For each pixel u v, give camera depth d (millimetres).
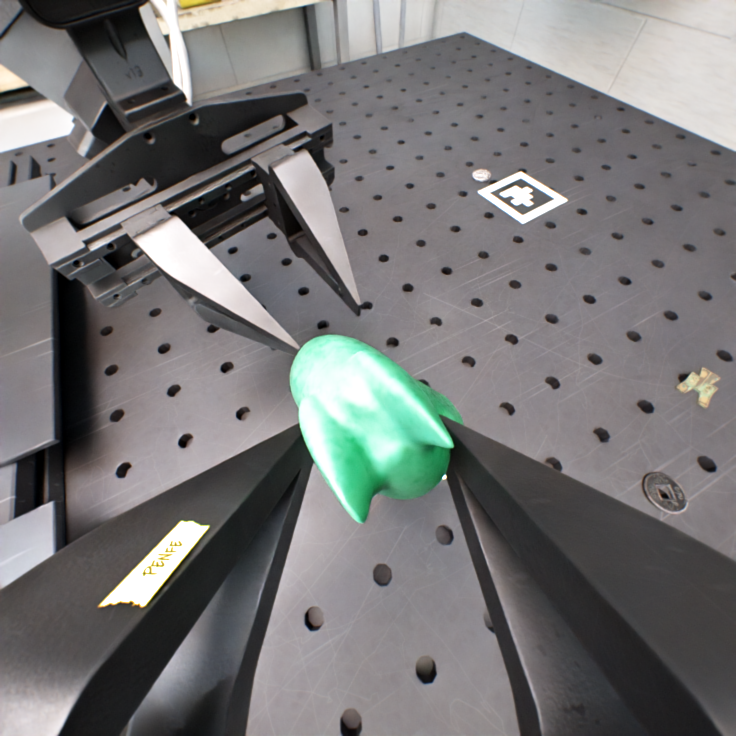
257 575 65
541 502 50
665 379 263
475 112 510
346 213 394
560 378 268
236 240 377
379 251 356
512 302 311
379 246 361
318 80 601
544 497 52
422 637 188
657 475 225
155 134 136
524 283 323
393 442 60
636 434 242
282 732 171
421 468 64
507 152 447
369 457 60
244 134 507
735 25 644
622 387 261
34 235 131
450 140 470
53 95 170
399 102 540
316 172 142
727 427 241
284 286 336
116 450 254
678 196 382
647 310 299
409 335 297
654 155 427
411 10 1220
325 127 165
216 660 55
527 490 54
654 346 280
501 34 1063
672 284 314
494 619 63
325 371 67
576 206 381
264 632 64
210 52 1053
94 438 260
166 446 253
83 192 134
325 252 140
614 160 425
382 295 323
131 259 168
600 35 838
